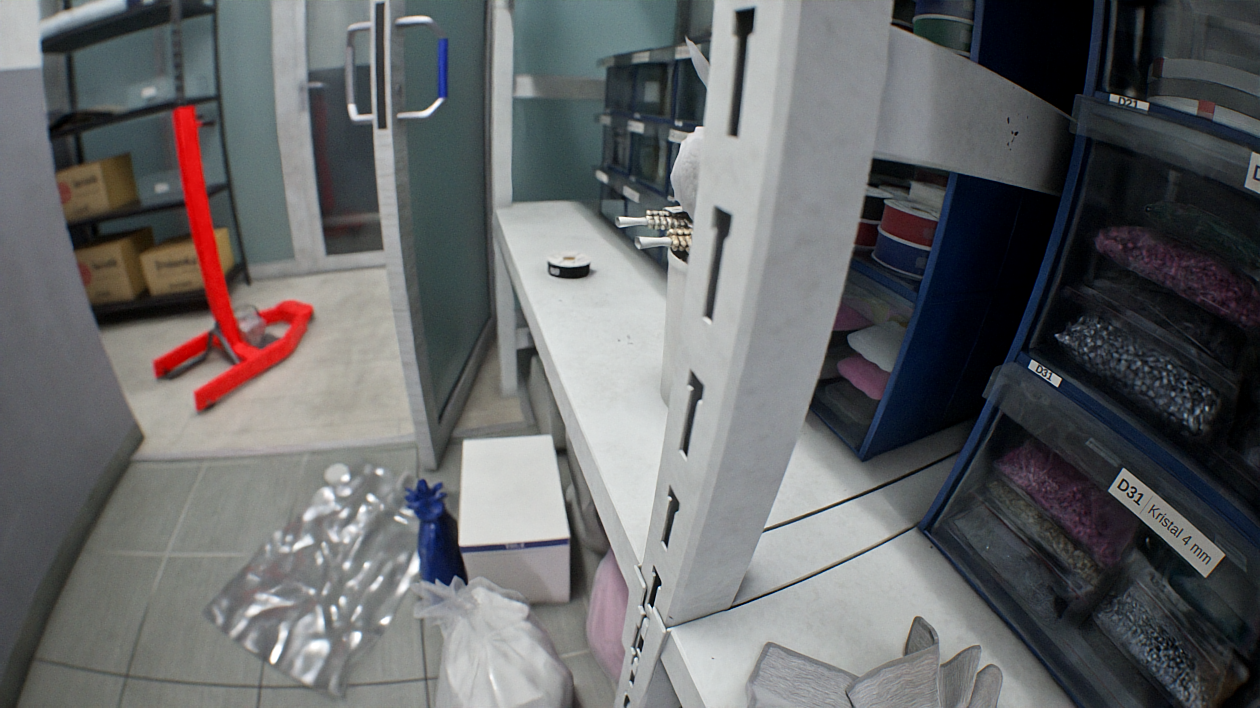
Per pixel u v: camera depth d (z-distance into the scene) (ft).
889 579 1.026
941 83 0.580
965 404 1.572
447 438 4.334
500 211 4.092
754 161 0.534
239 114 6.334
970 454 1.007
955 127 0.627
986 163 0.686
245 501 3.341
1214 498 0.398
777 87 0.474
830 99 0.488
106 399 3.159
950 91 0.592
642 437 1.542
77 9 3.427
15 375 1.962
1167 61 0.482
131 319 5.948
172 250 5.682
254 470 3.681
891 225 1.304
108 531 2.610
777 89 0.475
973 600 0.926
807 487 1.347
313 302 6.927
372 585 2.906
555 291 2.569
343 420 4.502
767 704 0.697
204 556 2.751
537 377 4.468
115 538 2.582
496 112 3.823
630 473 1.390
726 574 0.897
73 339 2.739
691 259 0.717
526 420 4.778
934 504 1.108
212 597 2.470
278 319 6.103
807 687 0.782
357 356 5.618
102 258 5.160
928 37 1.029
